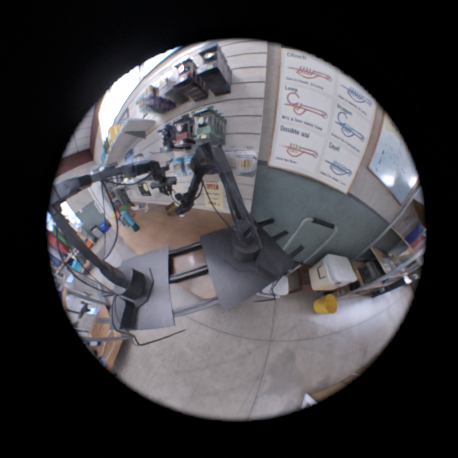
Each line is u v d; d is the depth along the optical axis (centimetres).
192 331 58.2
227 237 46.7
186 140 24.3
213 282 29.5
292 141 28.2
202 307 22.8
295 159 34.0
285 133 26.6
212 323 69.0
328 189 37.0
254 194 56.8
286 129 25.0
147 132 28.8
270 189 51.3
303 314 70.7
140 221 59.2
